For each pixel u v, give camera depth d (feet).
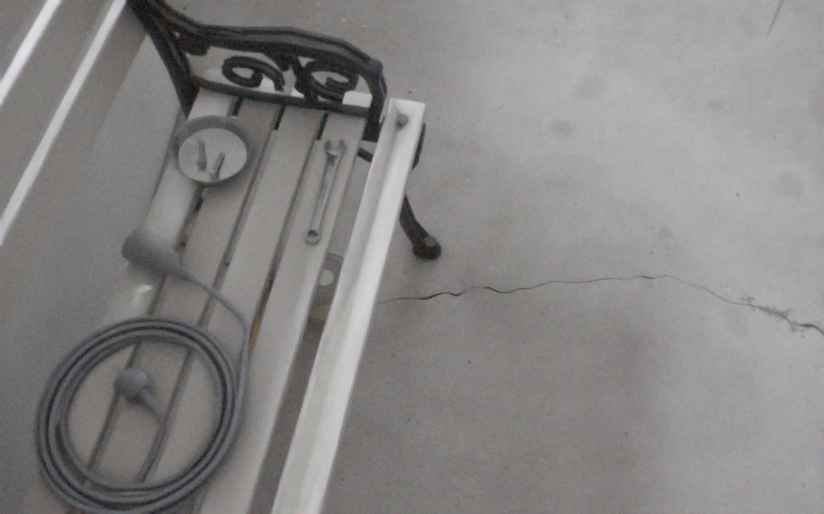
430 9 5.804
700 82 5.553
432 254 4.828
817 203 5.123
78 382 3.116
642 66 5.606
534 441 4.376
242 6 5.773
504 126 5.341
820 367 4.611
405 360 4.571
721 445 4.391
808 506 4.250
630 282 4.832
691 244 4.962
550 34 5.720
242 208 3.549
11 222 2.802
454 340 4.634
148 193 4.936
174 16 3.377
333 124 3.698
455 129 5.320
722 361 4.615
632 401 4.494
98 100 3.178
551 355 4.606
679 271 4.874
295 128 3.711
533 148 5.266
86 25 3.066
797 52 5.699
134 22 3.349
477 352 4.604
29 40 2.836
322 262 3.378
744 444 4.396
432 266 4.851
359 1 5.822
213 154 3.605
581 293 4.790
